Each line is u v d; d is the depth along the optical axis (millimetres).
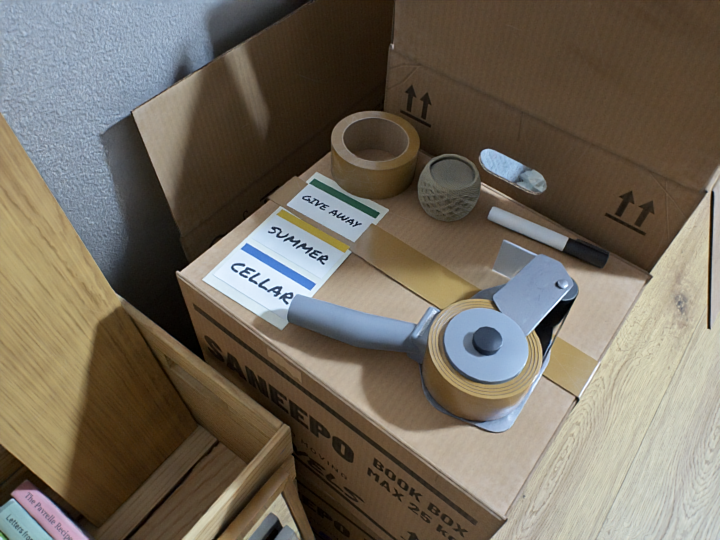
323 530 997
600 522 1134
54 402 679
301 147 886
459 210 665
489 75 639
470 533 559
